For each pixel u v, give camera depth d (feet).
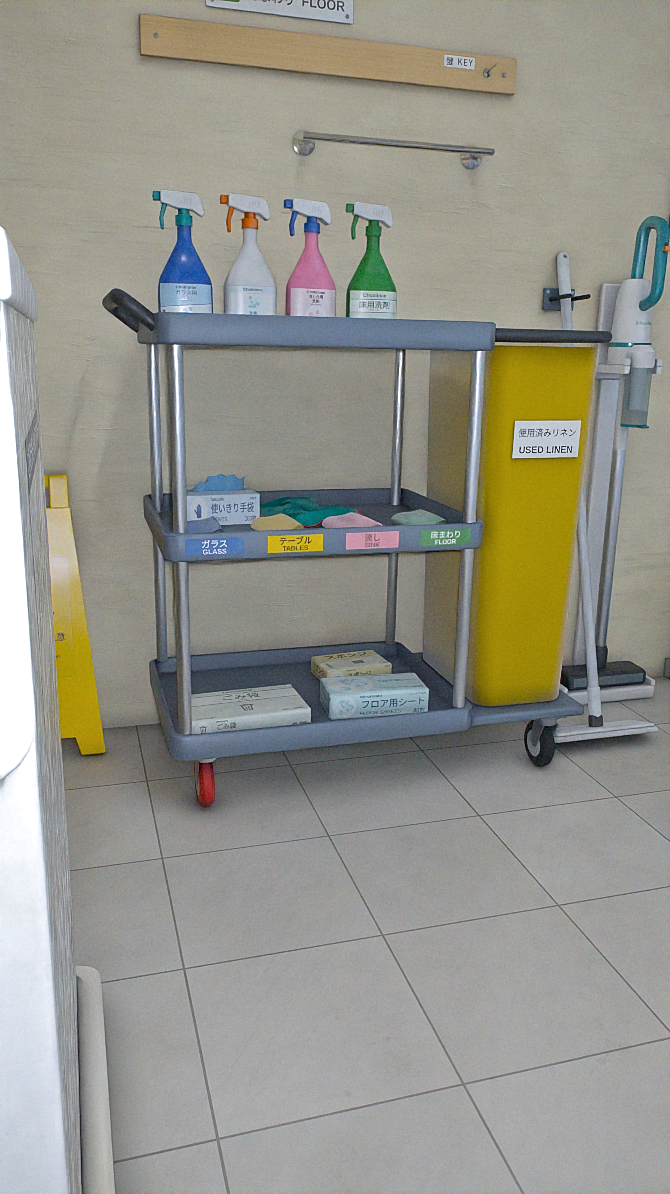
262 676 6.718
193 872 5.039
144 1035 3.846
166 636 6.612
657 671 8.239
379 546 5.410
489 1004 4.071
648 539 7.846
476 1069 3.702
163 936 4.490
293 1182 3.185
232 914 4.675
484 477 5.772
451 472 6.257
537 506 5.820
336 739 5.663
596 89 6.705
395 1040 3.848
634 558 7.856
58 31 5.648
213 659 6.819
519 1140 3.373
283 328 4.924
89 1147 3.022
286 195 6.279
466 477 5.531
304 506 6.287
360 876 5.035
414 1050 3.795
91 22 5.686
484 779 6.203
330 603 7.156
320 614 7.156
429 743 6.750
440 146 6.240
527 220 6.812
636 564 7.877
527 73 6.532
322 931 4.554
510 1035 3.890
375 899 4.828
